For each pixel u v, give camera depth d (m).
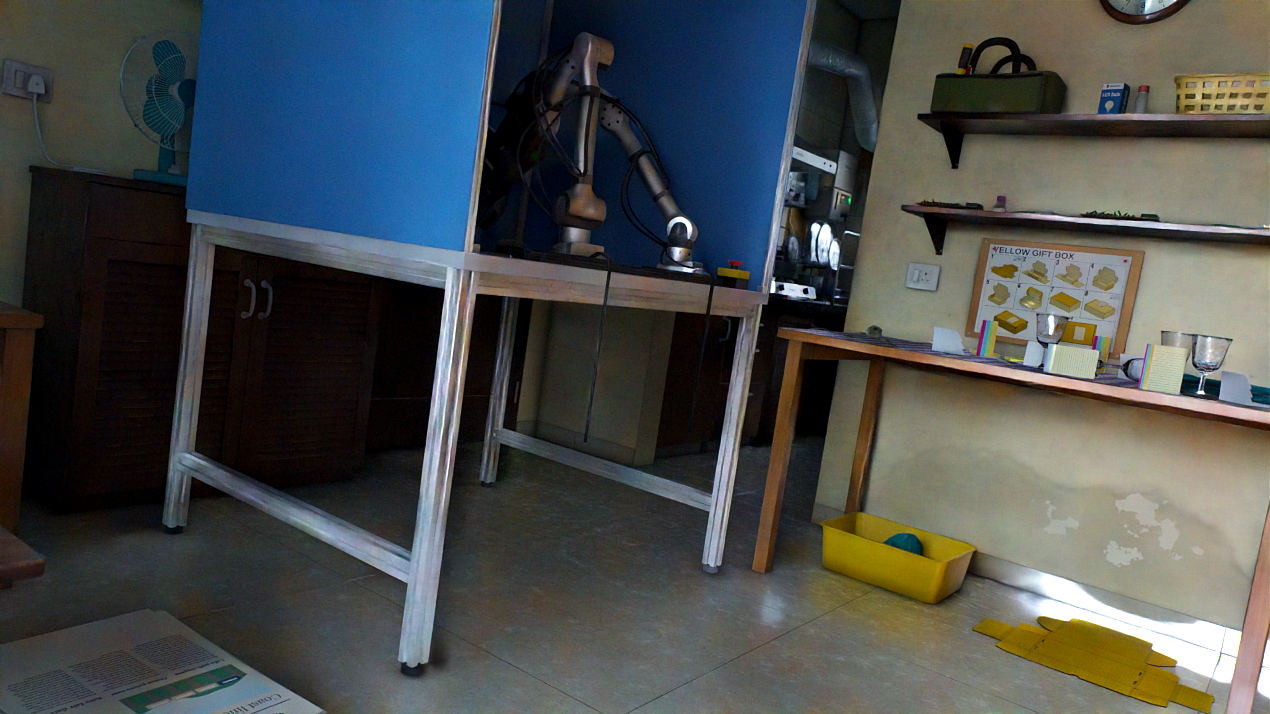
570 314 4.230
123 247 2.392
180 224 2.496
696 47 2.818
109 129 2.668
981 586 2.982
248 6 2.152
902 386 3.270
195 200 2.295
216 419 2.678
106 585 2.038
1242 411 2.030
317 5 1.985
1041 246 2.986
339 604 2.103
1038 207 3.004
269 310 2.697
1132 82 2.847
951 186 3.174
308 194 2.002
